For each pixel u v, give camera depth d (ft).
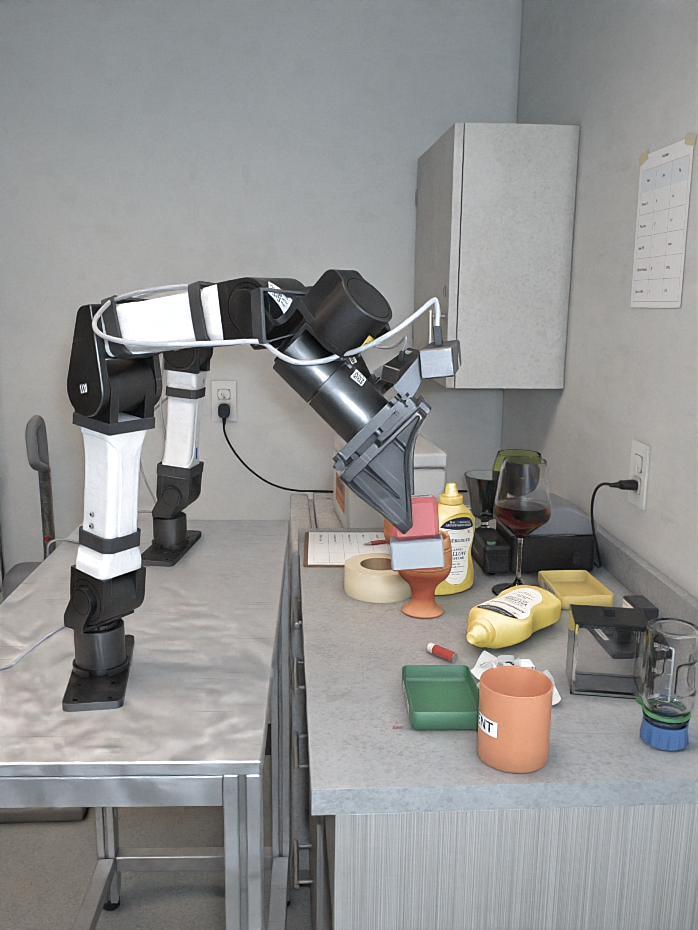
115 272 7.620
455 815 3.006
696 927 3.171
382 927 3.080
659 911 3.145
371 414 2.626
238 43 7.302
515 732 3.025
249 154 7.492
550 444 6.639
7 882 6.773
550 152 5.950
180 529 5.223
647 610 4.140
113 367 3.165
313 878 5.470
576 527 5.122
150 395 3.288
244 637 4.000
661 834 3.079
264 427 7.996
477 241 6.041
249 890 3.060
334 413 2.642
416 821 3.001
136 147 7.418
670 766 3.117
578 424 6.001
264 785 8.128
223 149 7.469
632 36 5.046
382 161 7.579
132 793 2.974
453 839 3.025
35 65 7.231
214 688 3.490
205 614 4.274
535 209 6.022
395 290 7.819
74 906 6.520
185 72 7.321
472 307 6.134
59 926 6.315
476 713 3.335
